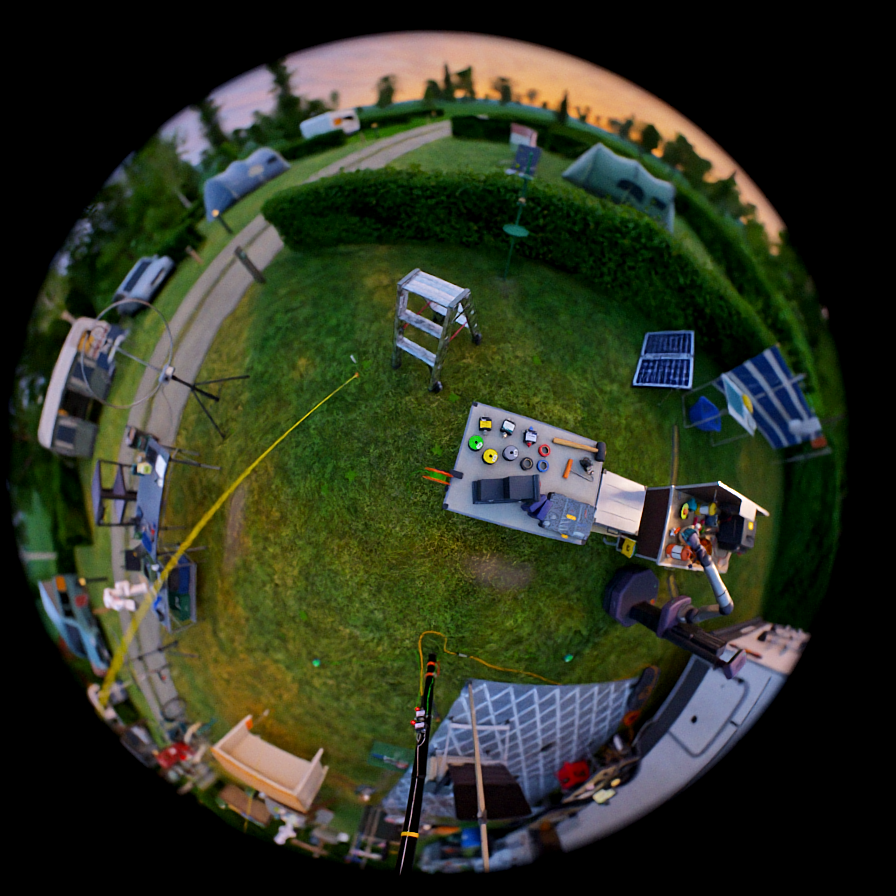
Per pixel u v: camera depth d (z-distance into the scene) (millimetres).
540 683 1382
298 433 1943
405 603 1620
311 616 1650
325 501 1823
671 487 948
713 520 809
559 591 1557
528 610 1545
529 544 1653
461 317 1712
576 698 1276
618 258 1420
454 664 1502
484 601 1594
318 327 2157
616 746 808
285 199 1534
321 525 1789
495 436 1092
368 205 1704
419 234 2073
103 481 2309
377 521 1769
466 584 1629
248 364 2170
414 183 1377
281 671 1530
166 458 1256
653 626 934
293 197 1518
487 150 3448
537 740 1177
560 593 1553
